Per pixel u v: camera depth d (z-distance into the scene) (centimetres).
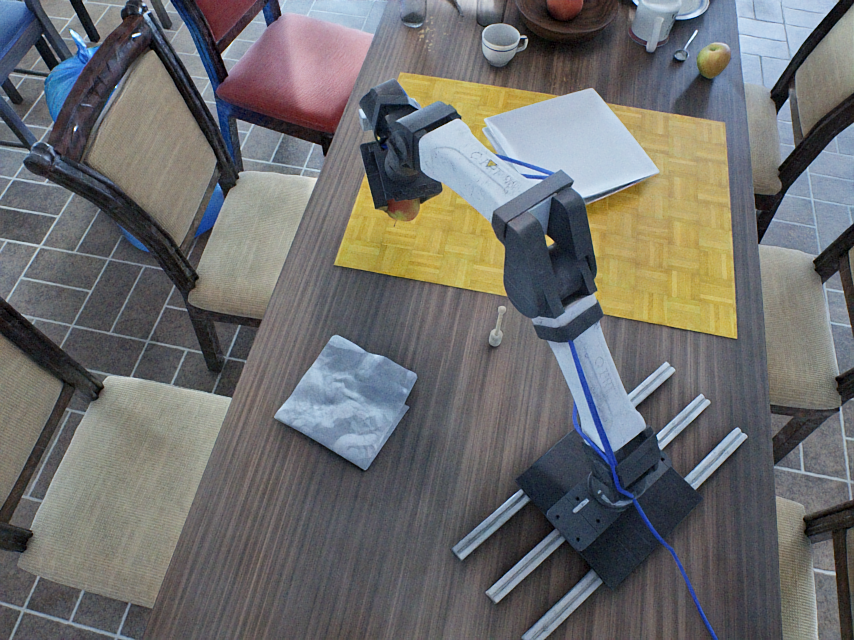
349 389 95.1
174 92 127.1
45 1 269.8
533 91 129.1
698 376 97.0
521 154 116.5
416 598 81.2
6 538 106.5
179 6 151.9
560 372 97.3
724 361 98.3
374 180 93.0
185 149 131.2
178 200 129.6
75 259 200.0
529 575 82.6
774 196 158.6
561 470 87.0
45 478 164.6
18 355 105.6
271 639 78.6
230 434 92.2
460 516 86.4
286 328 101.1
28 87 241.4
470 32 138.8
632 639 78.7
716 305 103.3
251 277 139.4
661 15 129.9
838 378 127.3
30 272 197.5
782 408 132.3
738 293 104.7
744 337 100.5
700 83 130.9
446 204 113.8
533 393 95.6
